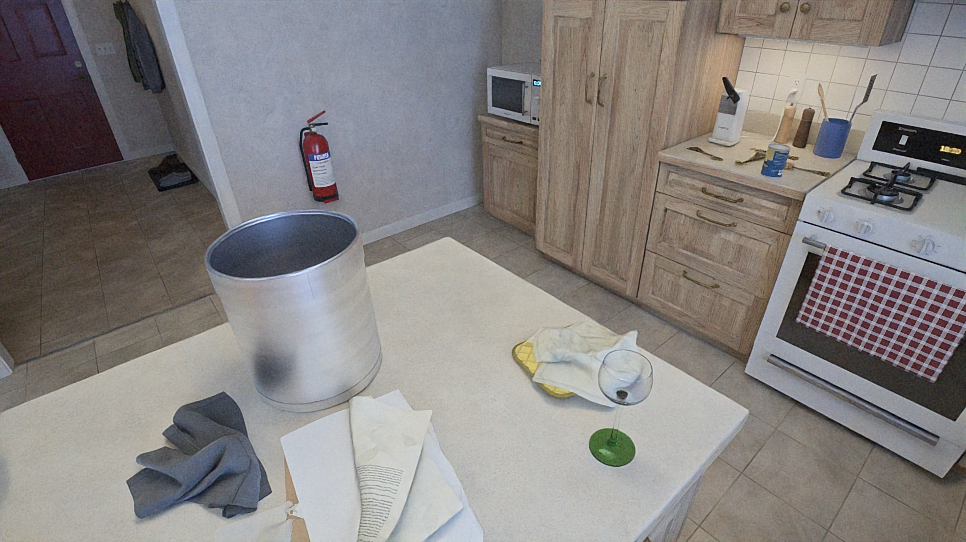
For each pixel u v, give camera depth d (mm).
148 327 2538
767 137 2202
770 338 1915
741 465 1731
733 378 2116
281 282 682
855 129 1955
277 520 656
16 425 805
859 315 1567
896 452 1683
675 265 2217
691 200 2033
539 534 634
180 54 2188
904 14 1634
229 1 2238
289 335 734
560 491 688
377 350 904
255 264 881
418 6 2874
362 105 2899
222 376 909
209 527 648
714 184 1931
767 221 1812
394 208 3358
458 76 3265
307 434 778
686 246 2139
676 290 2265
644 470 714
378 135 3051
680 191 2059
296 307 713
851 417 1773
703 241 2060
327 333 762
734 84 2266
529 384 876
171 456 732
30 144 4593
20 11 4161
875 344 1555
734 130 2057
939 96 1703
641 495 679
